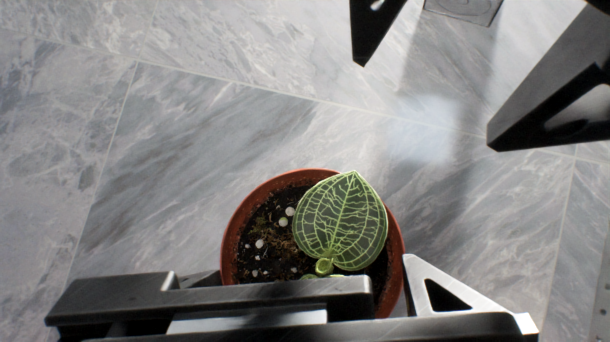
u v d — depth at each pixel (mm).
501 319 109
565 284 482
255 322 121
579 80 113
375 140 529
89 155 565
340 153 531
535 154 507
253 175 538
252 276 197
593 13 126
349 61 548
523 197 501
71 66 588
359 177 192
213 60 568
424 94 532
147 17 587
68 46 593
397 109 532
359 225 184
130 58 580
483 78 527
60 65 590
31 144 576
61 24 599
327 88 546
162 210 543
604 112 121
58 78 587
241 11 574
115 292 136
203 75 566
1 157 577
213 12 578
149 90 570
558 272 485
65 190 561
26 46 600
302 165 534
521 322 141
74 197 558
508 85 523
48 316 130
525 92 140
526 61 525
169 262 532
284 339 111
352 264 181
